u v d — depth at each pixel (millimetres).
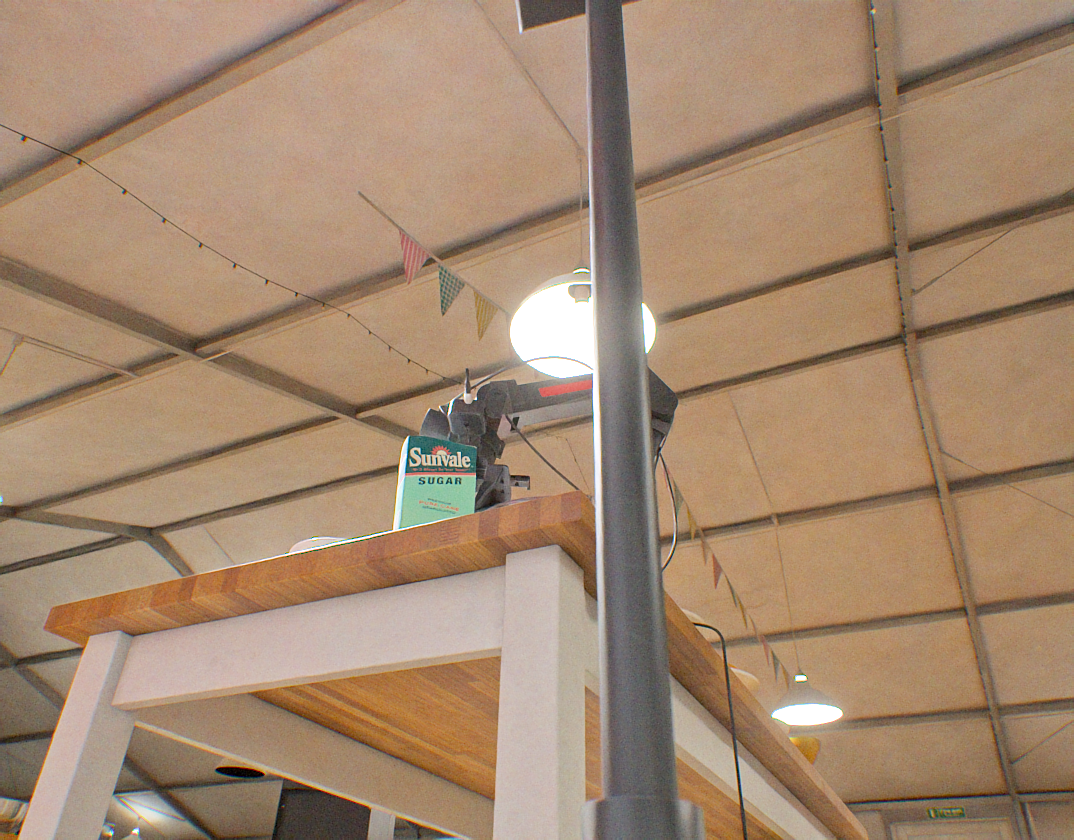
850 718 6884
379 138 2616
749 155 2836
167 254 3116
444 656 832
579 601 829
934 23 2431
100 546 7236
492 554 841
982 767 6949
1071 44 2480
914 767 7102
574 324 2367
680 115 2692
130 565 7424
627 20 2277
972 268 4024
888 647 6303
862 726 6811
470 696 1219
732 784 1255
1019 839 6860
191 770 9559
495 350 4317
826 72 2581
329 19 2100
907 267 3746
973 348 4740
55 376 4023
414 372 4469
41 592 7928
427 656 839
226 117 2467
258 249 3153
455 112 2542
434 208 3033
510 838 680
